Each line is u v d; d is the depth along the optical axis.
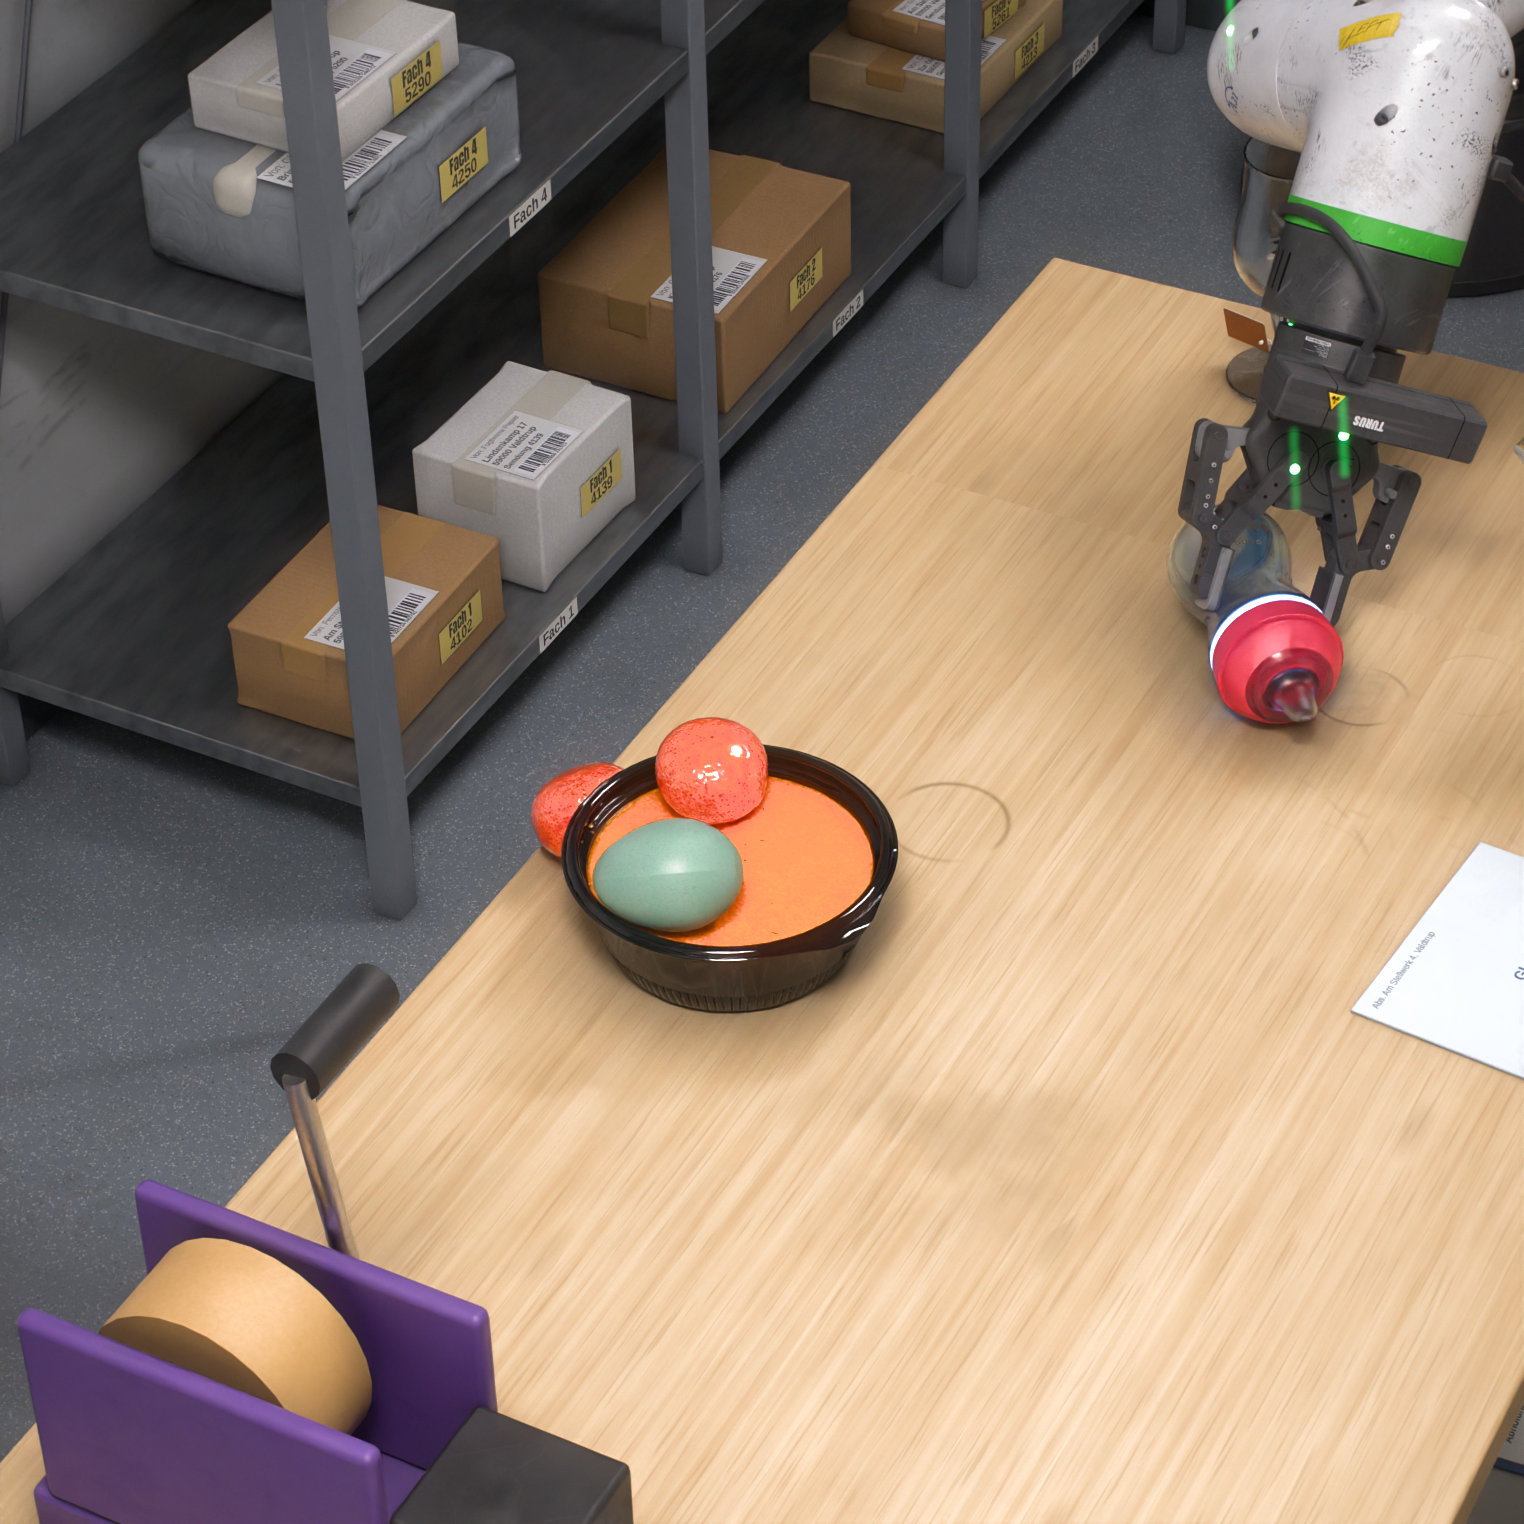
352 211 3.118
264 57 3.186
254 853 3.554
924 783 2.205
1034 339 2.566
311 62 2.947
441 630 3.475
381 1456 1.632
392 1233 1.936
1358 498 2.414
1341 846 2.152
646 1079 2.019
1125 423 2.486
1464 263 4.216
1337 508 2.230
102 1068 3.334
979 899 2.125
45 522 3.629
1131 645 2.302
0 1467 1.825
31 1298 3.125
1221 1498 1.791
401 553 3.520
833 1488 1.801
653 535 3.933
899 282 4.299
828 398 4.121
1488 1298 1.884
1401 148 2.151
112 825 3.591
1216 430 2.205
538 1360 1.867
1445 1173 1.951
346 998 1.702
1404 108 2.148
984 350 2.557
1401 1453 1.809
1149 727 2.240
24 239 3.282
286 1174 1.971
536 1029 2.051
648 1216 1.941
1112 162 4.491
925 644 2.307
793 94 4.348
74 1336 1.683
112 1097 3.305
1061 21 4.419
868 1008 2.057
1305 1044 2.028
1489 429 2.469
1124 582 2.351
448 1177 1.966
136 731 3.505
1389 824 2.166
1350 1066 2.014
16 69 3.400
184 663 3.549
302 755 3.439
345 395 3.129
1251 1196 1.942
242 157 3.160
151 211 3.207
